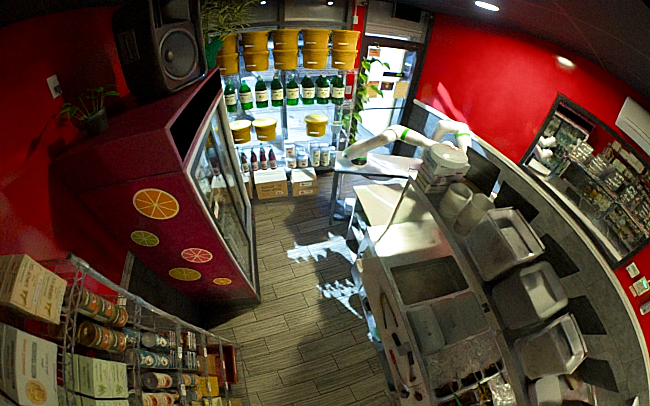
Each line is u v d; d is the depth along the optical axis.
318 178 3.223
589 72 0.755
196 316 1.862
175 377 0.759
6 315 0.231
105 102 0.841
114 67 0.822
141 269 1.206
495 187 2.269
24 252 0.387
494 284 0.830
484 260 0.809
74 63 0.492
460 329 1.206
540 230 1.839
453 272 1.586
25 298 0.218
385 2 1.615
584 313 0.495
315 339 1.980
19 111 0.291
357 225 2.368
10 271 0.210
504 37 1.285
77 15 0.313
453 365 1.056
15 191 0.354
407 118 3.171
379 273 1.479
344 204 2.923
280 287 2.321
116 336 0.503
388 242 1.645
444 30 1.835
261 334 1.982
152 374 0.618
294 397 1.595
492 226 0.753
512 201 0.888
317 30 1.384
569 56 0.835
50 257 0.519
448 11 1.450
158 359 0.675
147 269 1.276
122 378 0.434
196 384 0.895
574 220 1.435
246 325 2.029
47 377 0.178
